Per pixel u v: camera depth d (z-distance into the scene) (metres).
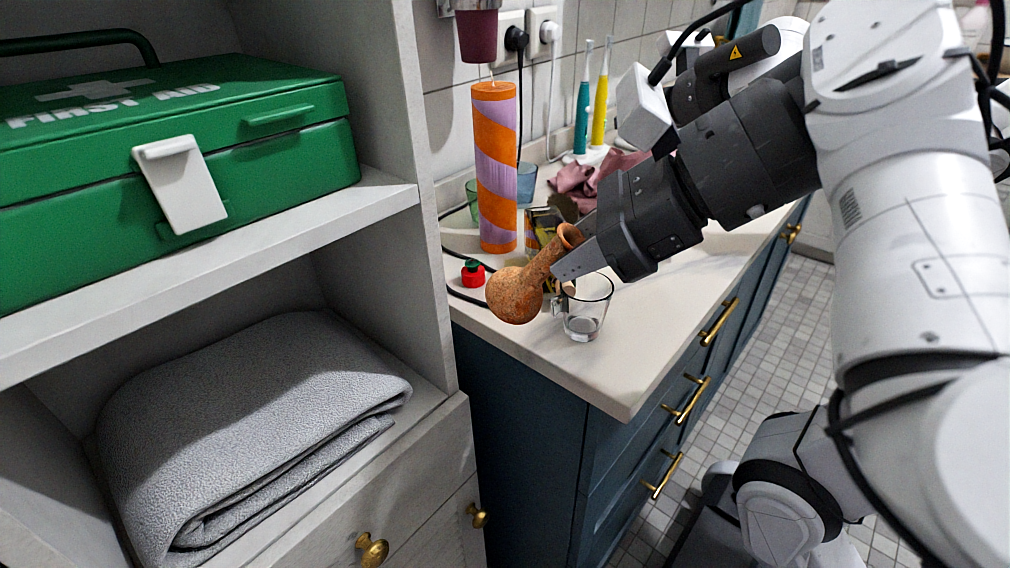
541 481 0.710
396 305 0.544
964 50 0.210
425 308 0.498
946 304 0.180
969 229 0.196
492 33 0.664
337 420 0.468
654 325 0.570
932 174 0.213
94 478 0.481
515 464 0.744
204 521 0.417
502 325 0.577
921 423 0.149
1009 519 0.124
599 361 0.522
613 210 0.361
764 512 0.652
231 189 0.322
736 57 0.541
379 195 0.381
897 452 0.168
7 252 0.249
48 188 0.251
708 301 0.606
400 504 0.540
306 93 0.336
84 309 0.264
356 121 0.417
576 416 0.565
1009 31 1.727
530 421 0.646
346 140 0.375
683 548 0.985
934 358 0.176
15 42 0.328
